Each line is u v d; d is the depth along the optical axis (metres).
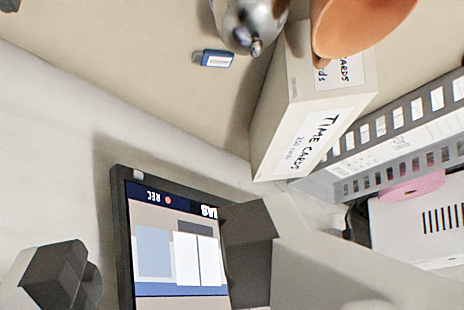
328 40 0.277
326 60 0.294
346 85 0.327
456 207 0.821
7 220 0.327
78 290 0.067
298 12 0.325
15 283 0.059
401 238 0.920
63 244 0.065
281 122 0.365
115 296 0.411
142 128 0.464
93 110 0.408
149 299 0.355
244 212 0.055
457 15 0.342
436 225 0.855
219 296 0.442
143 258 0.353
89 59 0.364
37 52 0.350
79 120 0.393
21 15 0.307
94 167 0.403
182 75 0.399
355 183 0.862
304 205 0.837
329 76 0.329
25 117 0.347
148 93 0.426
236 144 0.573
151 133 0.476
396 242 0.931
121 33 0.334
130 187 0.348
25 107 0.348
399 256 0.926
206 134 0.534
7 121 0.334
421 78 0.436
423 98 0.448
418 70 0.420
